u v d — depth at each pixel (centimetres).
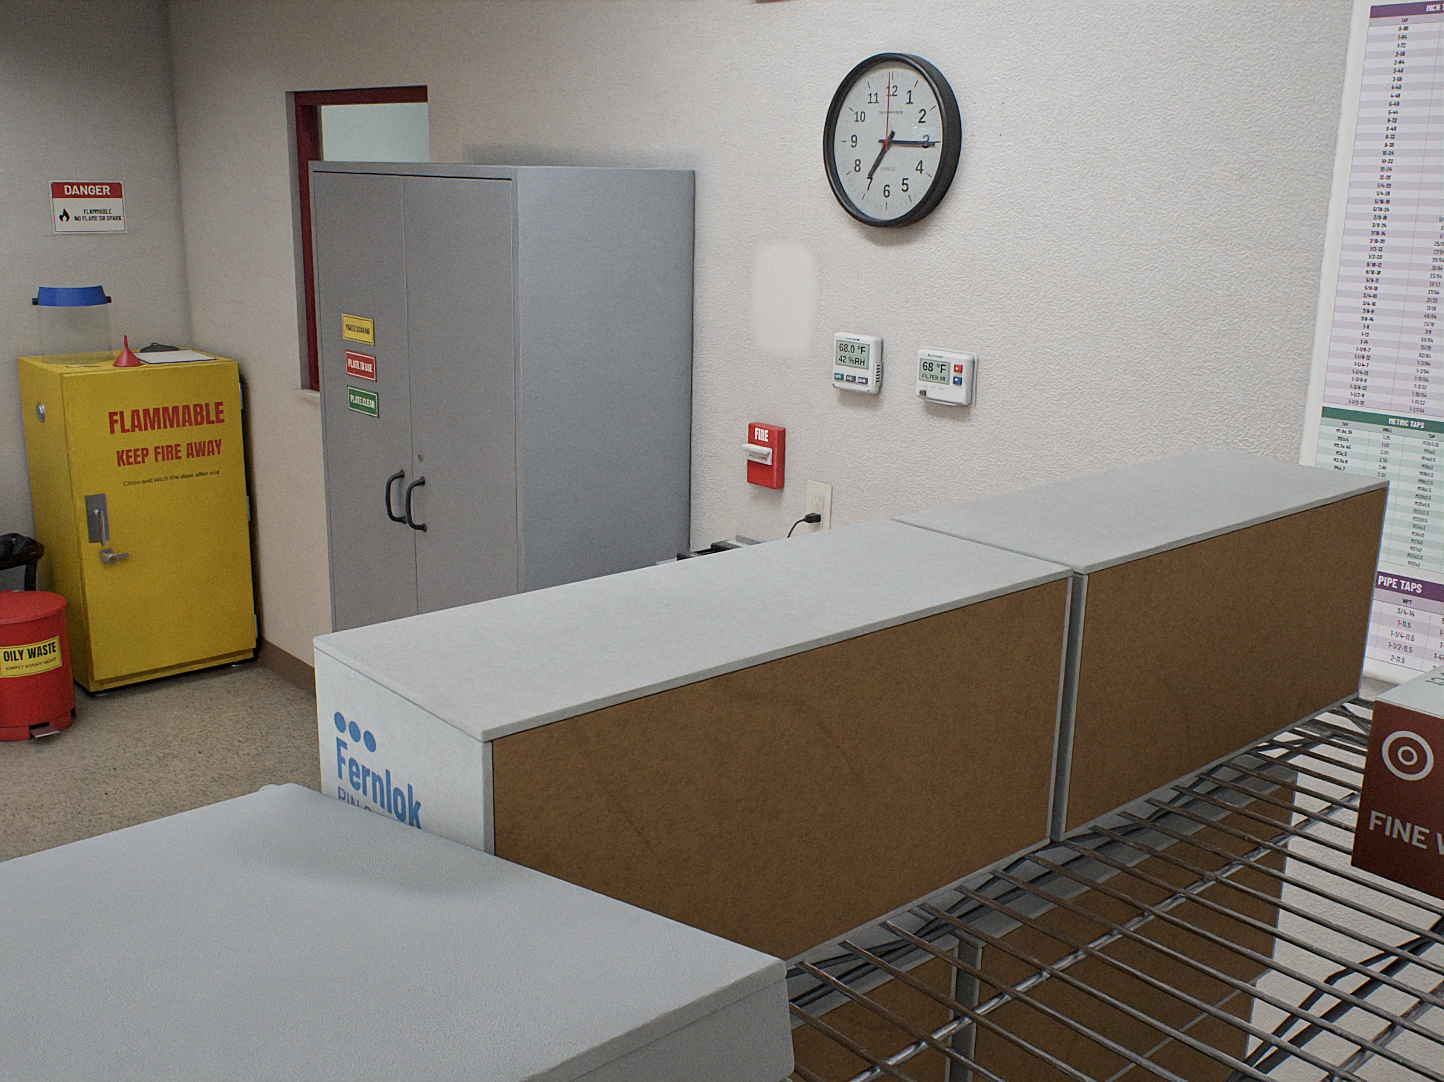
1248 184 215.7
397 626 53.9
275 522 500.8
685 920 52.0
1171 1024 82.1
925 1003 66.4
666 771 49.8
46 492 490.2
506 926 37.4
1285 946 230.8
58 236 494.7
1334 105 204.3
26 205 486.0
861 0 266.5
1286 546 76.7
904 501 277.8
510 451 296.2
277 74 447.3
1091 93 233.3
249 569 512.5
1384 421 205.6
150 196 512.2
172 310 525.7
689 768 50.5
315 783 428.5
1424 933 60.3
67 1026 33.8
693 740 50.4
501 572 306.3
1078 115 235.7
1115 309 236.1
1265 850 68.4
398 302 321.4
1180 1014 82.6
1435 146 194.7
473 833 45.7
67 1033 33.5
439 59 376.8
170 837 48.5
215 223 499.8
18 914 42.2
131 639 489.3
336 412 352.6
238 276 492.2
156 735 461.1
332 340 348.3
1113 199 233.3
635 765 48.8
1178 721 72.7
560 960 34.8
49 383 469.1
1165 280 228.5
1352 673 85.8
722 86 298.0
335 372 349.7
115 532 478.2
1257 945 87.8
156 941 38.8
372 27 399.9
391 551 342.3
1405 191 198.7
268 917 39.8
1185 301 226.4
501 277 288.8
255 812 50.5
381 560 346.8
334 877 42.7
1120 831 73.7
